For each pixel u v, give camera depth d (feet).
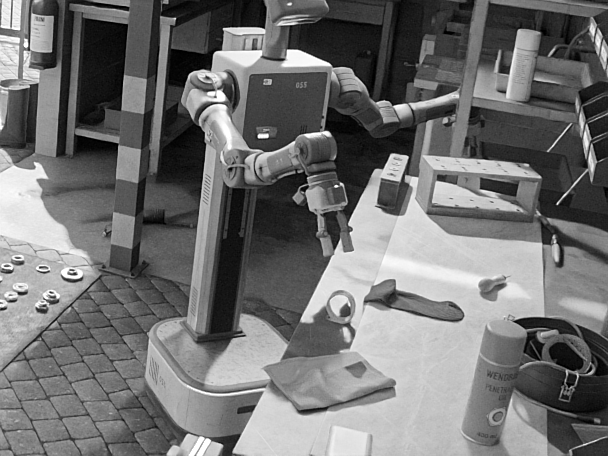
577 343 5.248
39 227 14.428
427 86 12.590
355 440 3.575
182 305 12.236
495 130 10.729
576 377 4.945
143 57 12.182
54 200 15.516
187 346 9.588
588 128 6.844
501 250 7.143
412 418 4.937
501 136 10.711
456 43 16.133
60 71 17.102
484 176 7.661
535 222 7.729
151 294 12.471
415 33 21.141
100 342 11.227
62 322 11.645
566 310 6.208
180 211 15.309
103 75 18.978
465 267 6.822
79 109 18.163
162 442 9.360
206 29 18.356
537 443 4.717
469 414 4.741
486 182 8.869
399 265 6.822
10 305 11.970
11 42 26.822
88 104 18.529
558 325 5.563
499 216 7.736
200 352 9.482
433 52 16.356
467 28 15.432
